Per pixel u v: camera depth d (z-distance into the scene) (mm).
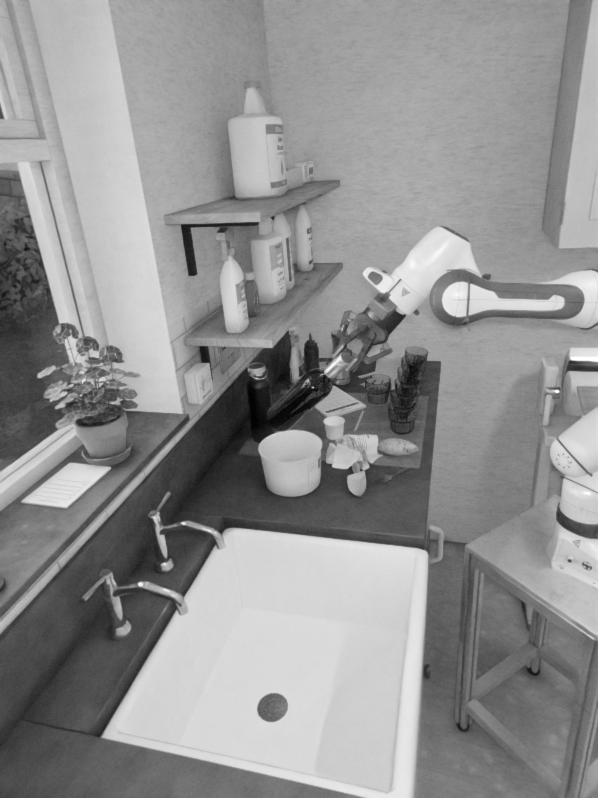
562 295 976
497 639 2096
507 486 2415
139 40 1187
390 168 1999
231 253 1376
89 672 1001
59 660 1011
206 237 1538
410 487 1455
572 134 1514
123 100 1150
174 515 1407
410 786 822
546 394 1904
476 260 2057
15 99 1114
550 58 1757
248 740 1147
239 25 1698
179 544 1306
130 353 1409
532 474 2362
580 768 1386
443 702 1881
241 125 1453
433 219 2034
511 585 1406
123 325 1379
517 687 1915
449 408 2329
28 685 939
